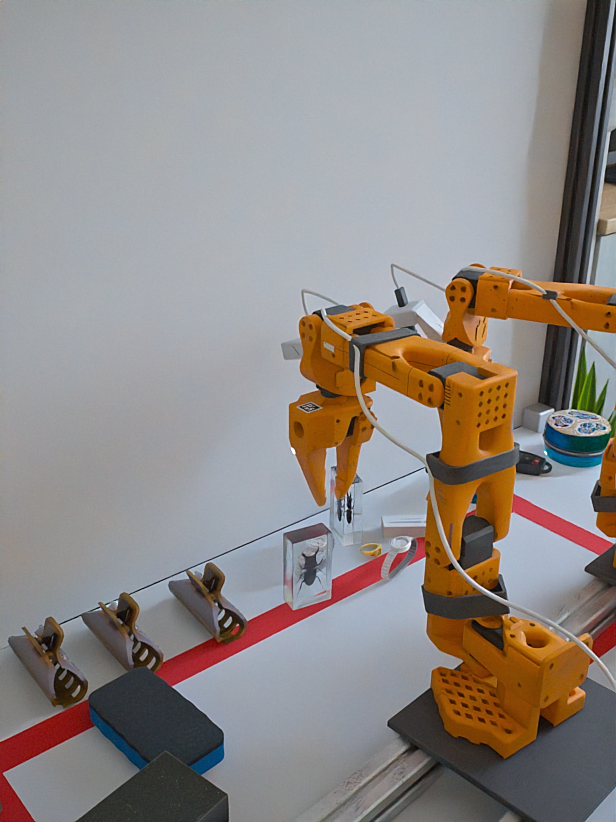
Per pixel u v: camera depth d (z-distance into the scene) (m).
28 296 0.716
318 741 0.716
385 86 0.876
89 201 0.722
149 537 0.874
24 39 0.650
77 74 0.683
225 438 0.894
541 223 1.102
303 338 0.750
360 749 0.709
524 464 1.095
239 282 0.842
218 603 0.851
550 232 1.119
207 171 0.782
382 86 0.874
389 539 0.971
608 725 0.683
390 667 0.792
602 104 1.059
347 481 0.823
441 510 0.652
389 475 1.075
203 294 0.821
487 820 0.651
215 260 0.817
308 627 0.840
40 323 0.730
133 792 0.611
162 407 0.833
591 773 0.642
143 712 0.713
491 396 0.631
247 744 0.712
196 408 0.859
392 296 0.978
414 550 0.939
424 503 1.037
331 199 0.880
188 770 0.629
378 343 0.702
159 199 0.761
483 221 1.032
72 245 0.725
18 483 0.765
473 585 0.654
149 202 0.756
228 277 0.833
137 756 0.684
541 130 1.045
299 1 0.784
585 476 1.097
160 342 0.809
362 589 0.892
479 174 1.002
